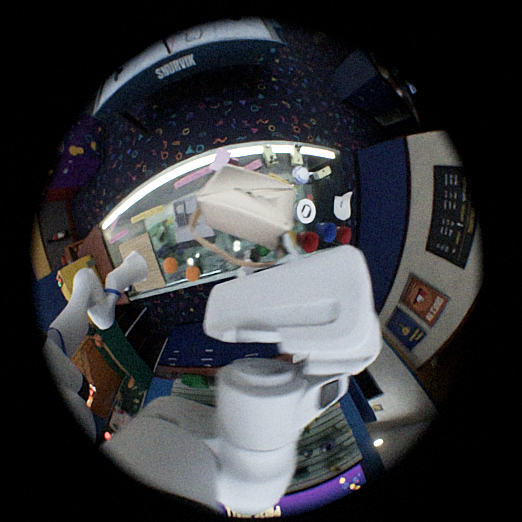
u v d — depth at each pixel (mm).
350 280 62
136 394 719
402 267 812
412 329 581
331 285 70
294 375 82
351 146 988
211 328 124
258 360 108
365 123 721
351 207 1429
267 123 861
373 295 1398
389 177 667
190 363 1099
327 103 661
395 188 647
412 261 645
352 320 52
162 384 1073
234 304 127
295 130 918
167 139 729
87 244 291
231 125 829
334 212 507
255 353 1153
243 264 144
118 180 704
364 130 802
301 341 68
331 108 699
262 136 939
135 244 419
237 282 139
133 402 577
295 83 521
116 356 655
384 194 847
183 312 1741
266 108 754
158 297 1554
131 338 1509
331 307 66
